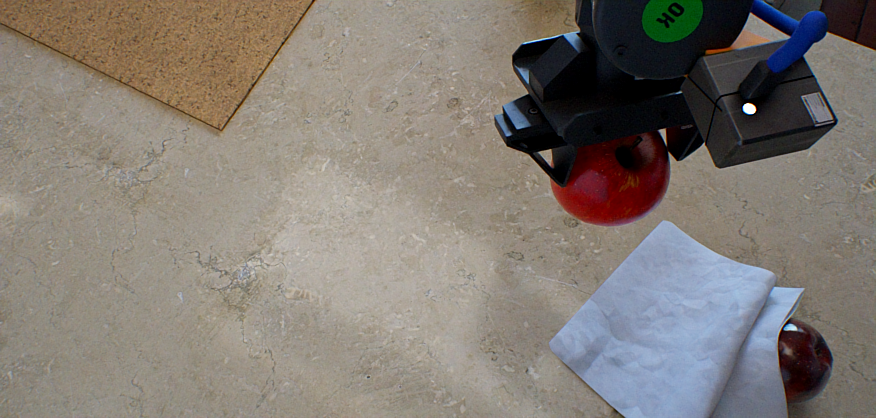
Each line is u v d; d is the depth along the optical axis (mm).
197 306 697
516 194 726
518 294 684
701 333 625
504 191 728
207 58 809
